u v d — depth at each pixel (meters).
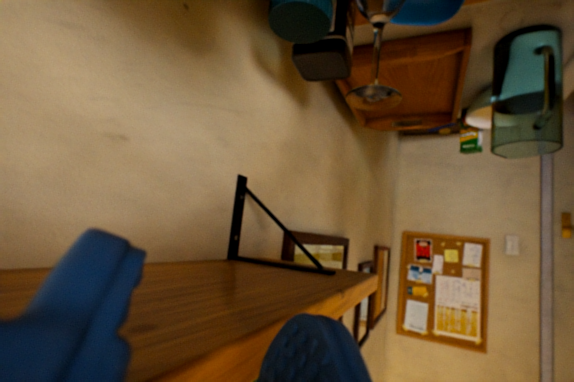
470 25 0.534
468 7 0.495
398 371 2.057
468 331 1.926
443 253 2.053
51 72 0.225
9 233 0.206
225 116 0.411
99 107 0.257
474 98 0.781
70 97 0.237
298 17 0.349
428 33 0.564
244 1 0.440
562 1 0.466
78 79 0.242
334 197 0.881
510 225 1.935
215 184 0.398
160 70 0.312
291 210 0.616
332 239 0.818
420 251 2.110
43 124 0.221
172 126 0.329
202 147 0.373
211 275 0.269
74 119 0.240
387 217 1.943
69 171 0.238
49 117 0.225
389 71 0.683
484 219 1.997
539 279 1.834
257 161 0.490
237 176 0.441
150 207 0.308
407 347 2.058
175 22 0.327
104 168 0.263
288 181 0.597
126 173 0.282
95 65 0.253
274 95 0.532
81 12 0.242
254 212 0.488
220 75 0.398
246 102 0.455
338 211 0.924
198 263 0.342
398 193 2.241
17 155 0.208
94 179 0.256
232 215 0.434
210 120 0.384
